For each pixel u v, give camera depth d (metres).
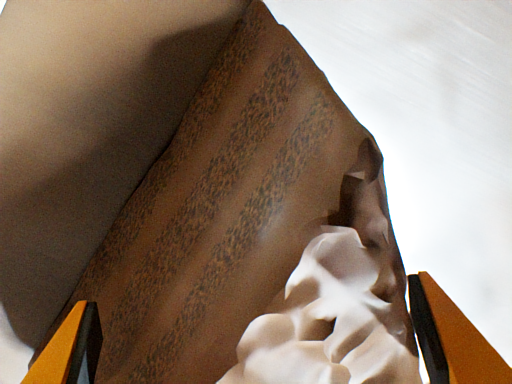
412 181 0.245
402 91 0.232
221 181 0.196
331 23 0.220
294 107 0.181
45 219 0.232
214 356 0.176
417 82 0.232
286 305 0.168
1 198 0.227
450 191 0.248
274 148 0.182
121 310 0.214
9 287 0.240
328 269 0.167
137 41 0.215
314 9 0.218
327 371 0.180
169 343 0.190
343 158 0.161
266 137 0.187
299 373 0.178
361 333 0.174
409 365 0.182
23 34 0.209
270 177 0.180
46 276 0.240
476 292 0.266
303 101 0.179
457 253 0.258
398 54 0.227
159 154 0.229
